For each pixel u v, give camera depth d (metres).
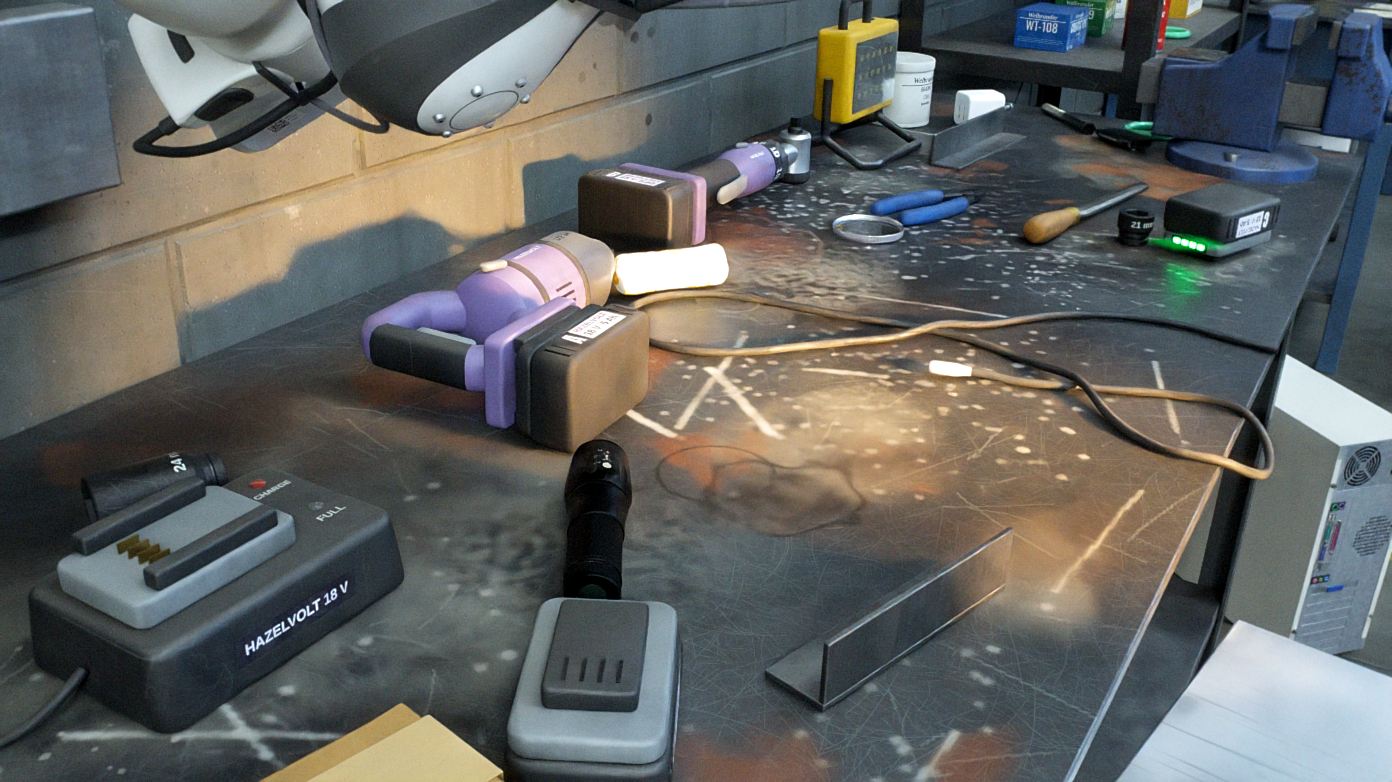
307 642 0.653
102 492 0.724
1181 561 2.375
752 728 0.611
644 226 1.217
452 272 1.186
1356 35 1.460
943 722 0.618
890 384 0.980
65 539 0.747
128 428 0.880
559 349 0.841
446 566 0.733
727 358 1.018
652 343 1.031
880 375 0.995
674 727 0.574
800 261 1.239
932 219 1.363
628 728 0.536
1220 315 1.136
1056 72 1.952
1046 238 1.298
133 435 0.871
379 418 0.905
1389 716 0.745
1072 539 0.777
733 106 1.647
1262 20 3.142
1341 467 1.981
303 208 1.057
